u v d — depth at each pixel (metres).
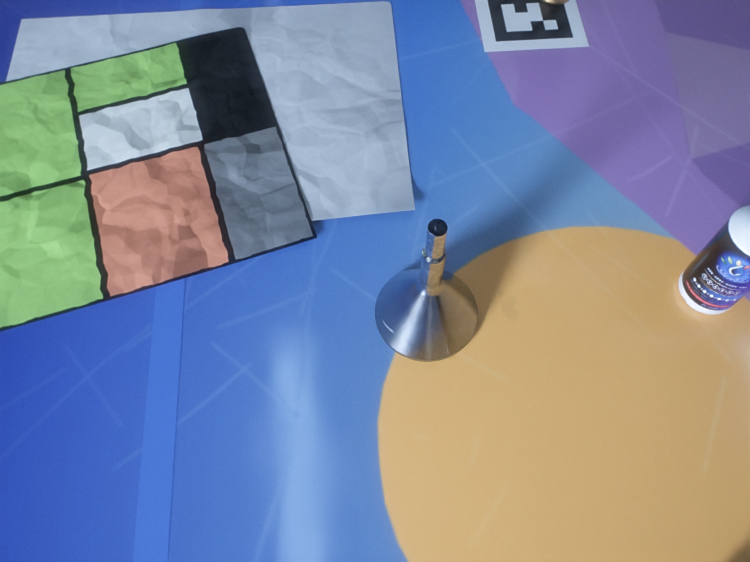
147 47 0.526
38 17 0.542
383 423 0.389
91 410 0.392
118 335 0.414
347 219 0.454
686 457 0.381
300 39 0.531
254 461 0.379
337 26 0.538
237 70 0.514
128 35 0.532
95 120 0.491
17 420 0.389
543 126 0.492
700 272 0.400
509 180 0.469
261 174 0.469
